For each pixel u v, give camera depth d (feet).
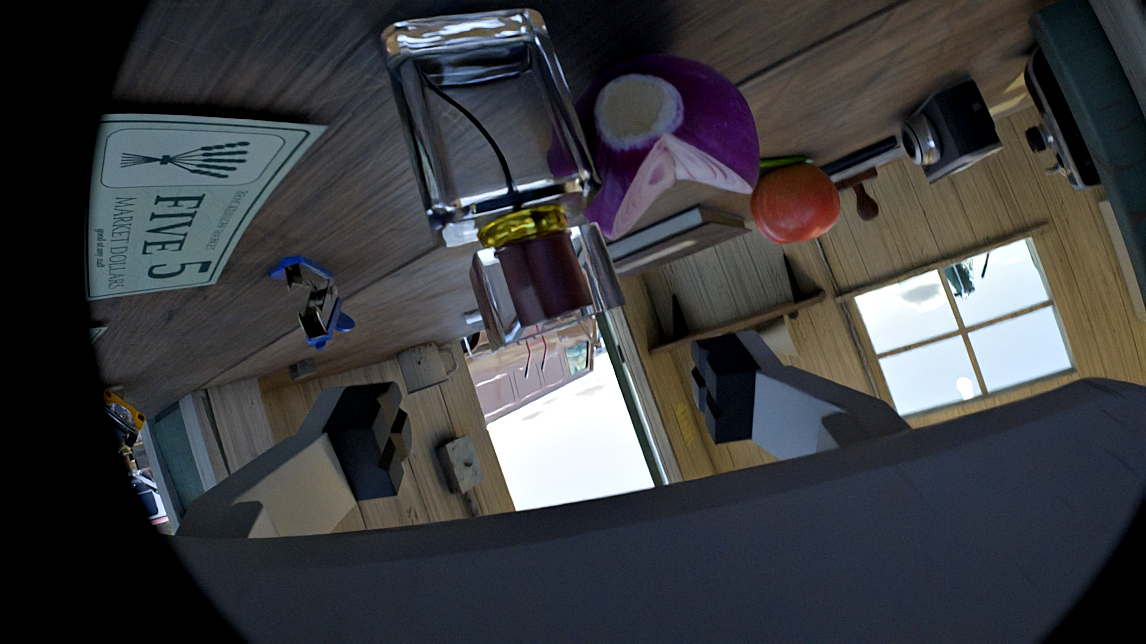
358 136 0.517
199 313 0.868
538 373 25.411
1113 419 0.202
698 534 0.171
